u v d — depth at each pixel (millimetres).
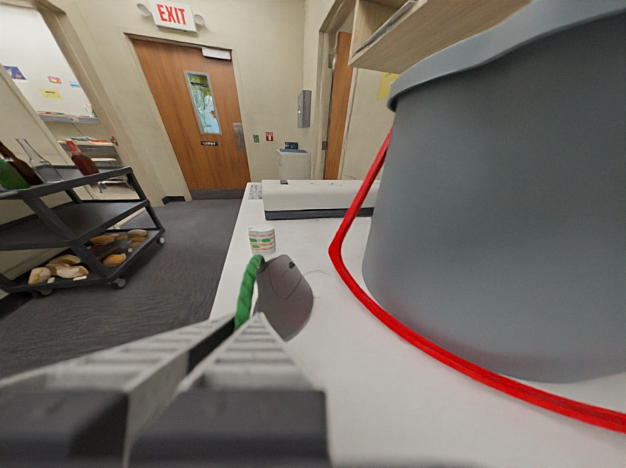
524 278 104
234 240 346
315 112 1911
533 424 132
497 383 138
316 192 418
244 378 57
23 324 960
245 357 65
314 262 296
